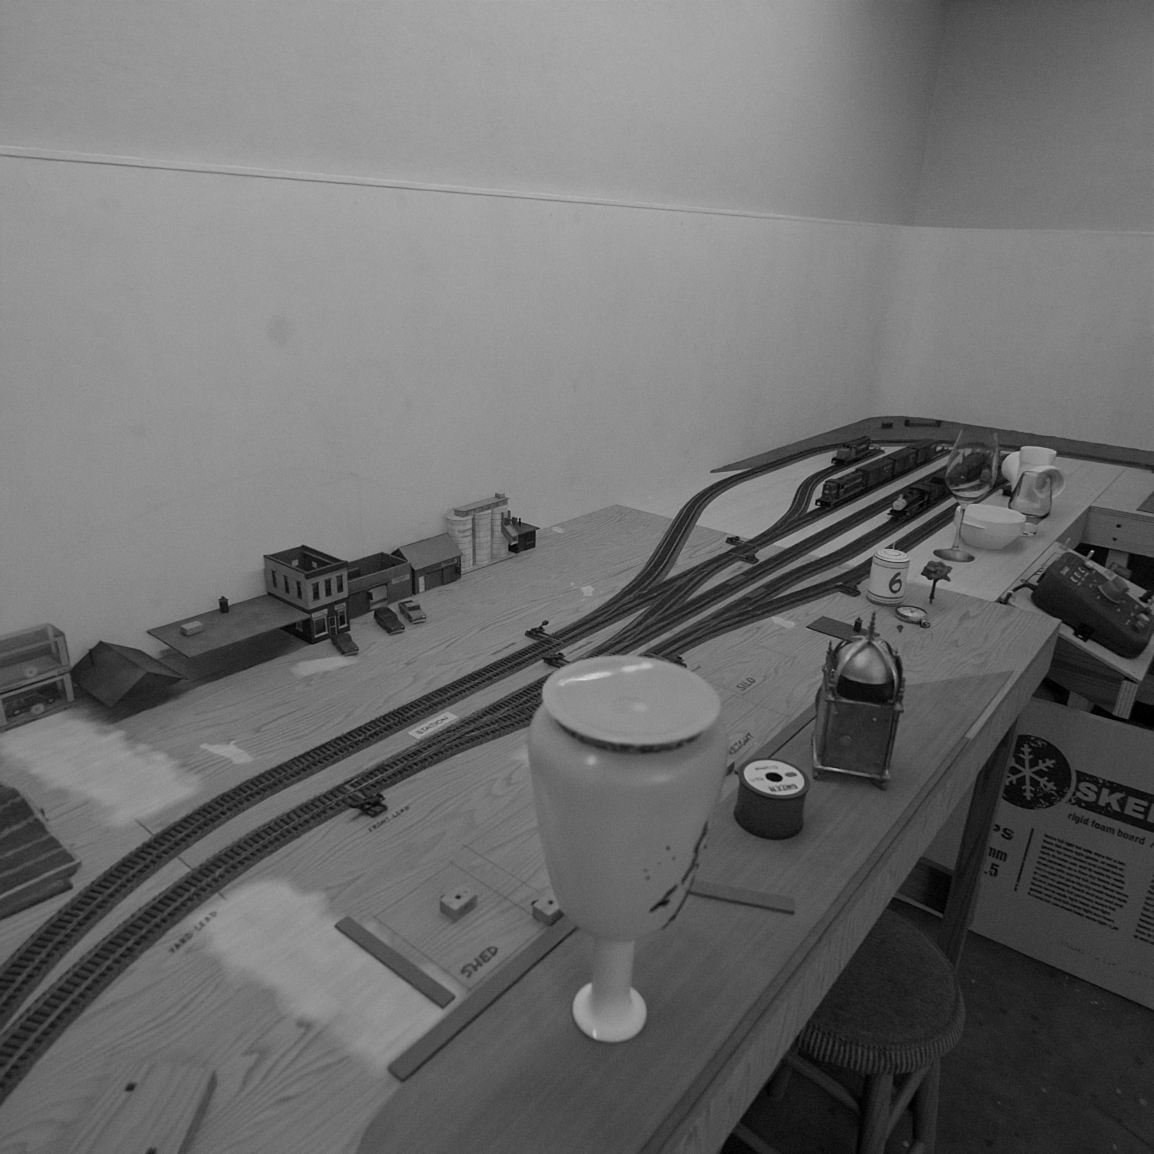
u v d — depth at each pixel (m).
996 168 2.544
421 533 1.400
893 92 2.378
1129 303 2.406
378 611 1.215
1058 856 2.008
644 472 1.861
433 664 1.112
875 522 1.750
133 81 0.932
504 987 0.634
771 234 2.020
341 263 1.160
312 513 1.227
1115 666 1.319
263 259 1.073
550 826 0.518
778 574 1.456
